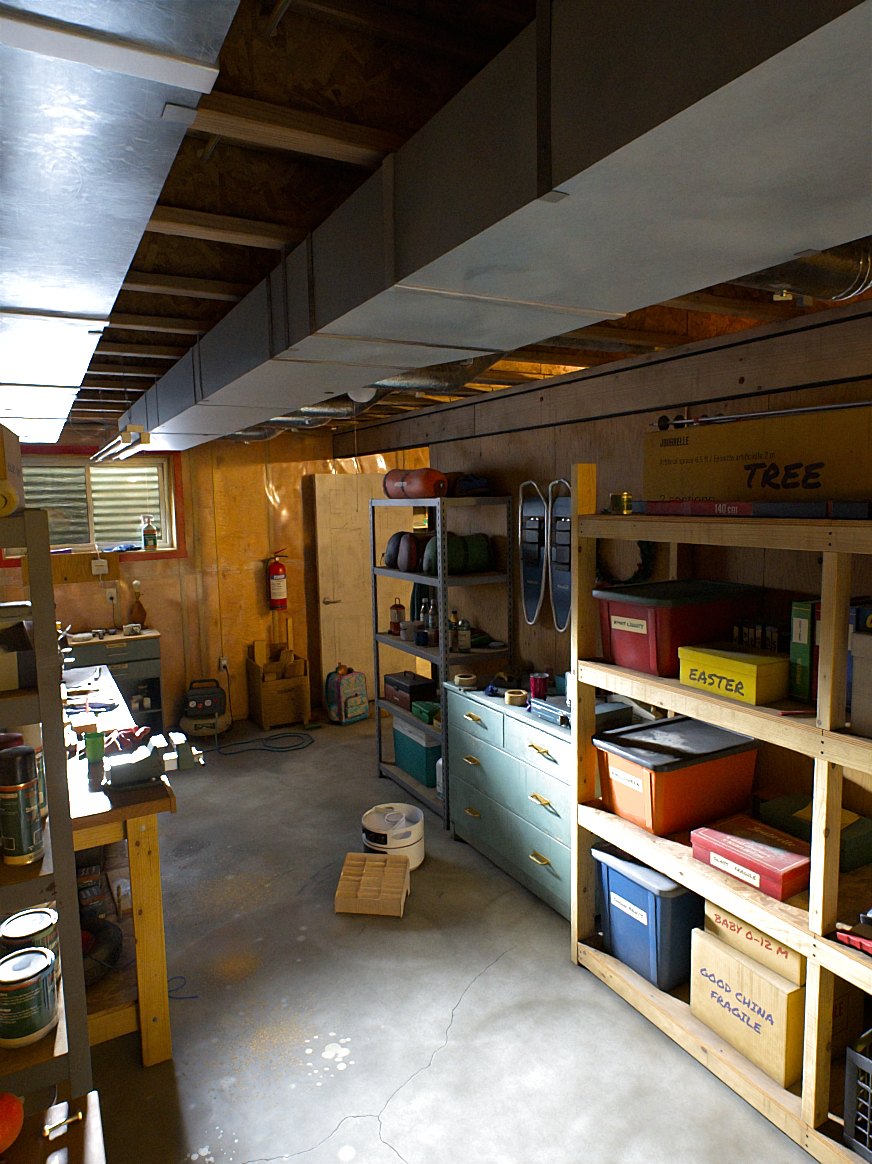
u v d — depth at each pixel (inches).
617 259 43.09
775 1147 80.53
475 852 148.34
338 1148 81.56
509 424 157.78
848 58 23.41
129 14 20.59
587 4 30.29
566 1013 101.93
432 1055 94.81
